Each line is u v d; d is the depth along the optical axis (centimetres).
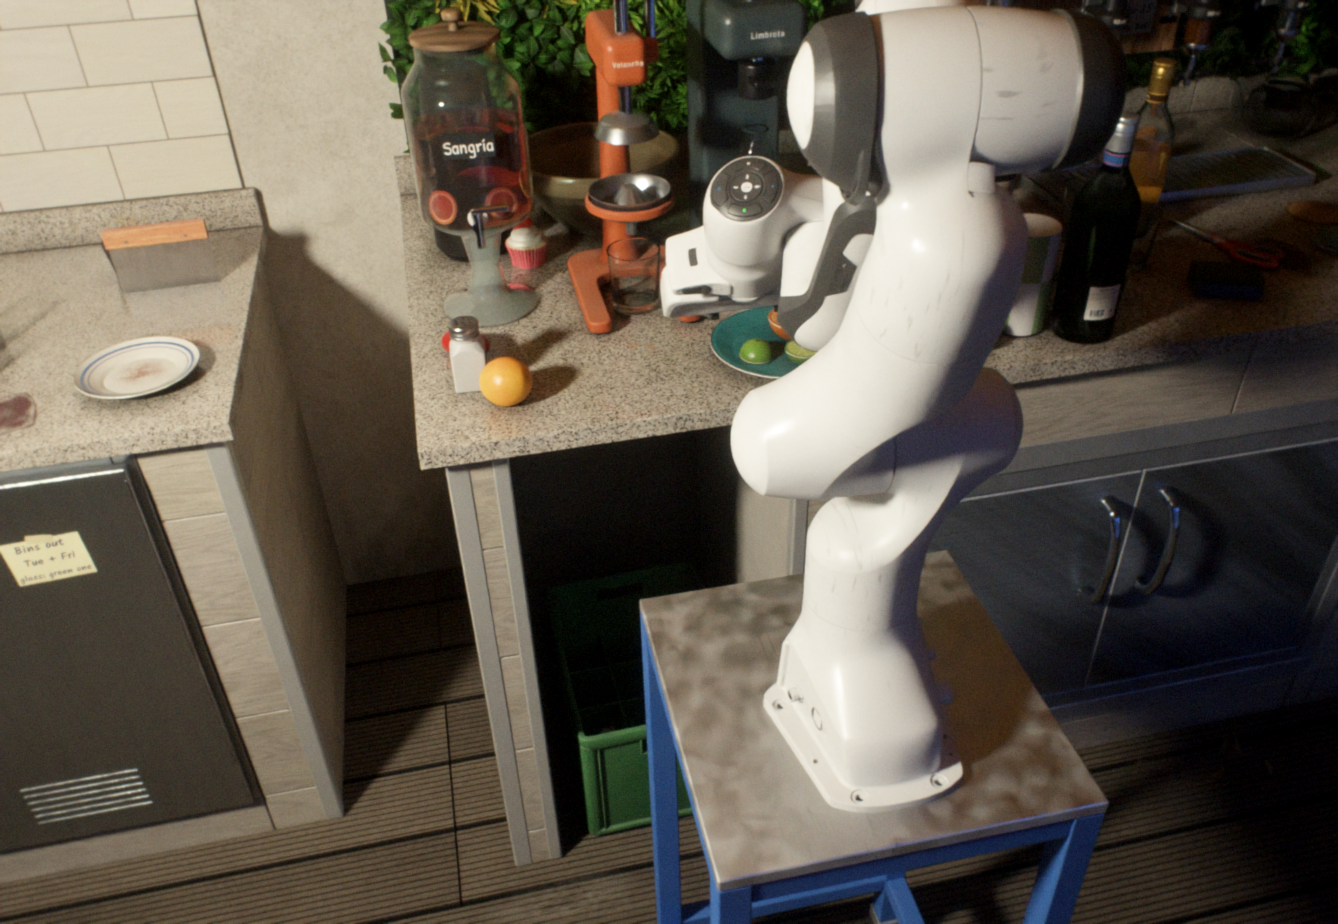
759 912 168.0
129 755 182.8
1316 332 162.0
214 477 159.2
